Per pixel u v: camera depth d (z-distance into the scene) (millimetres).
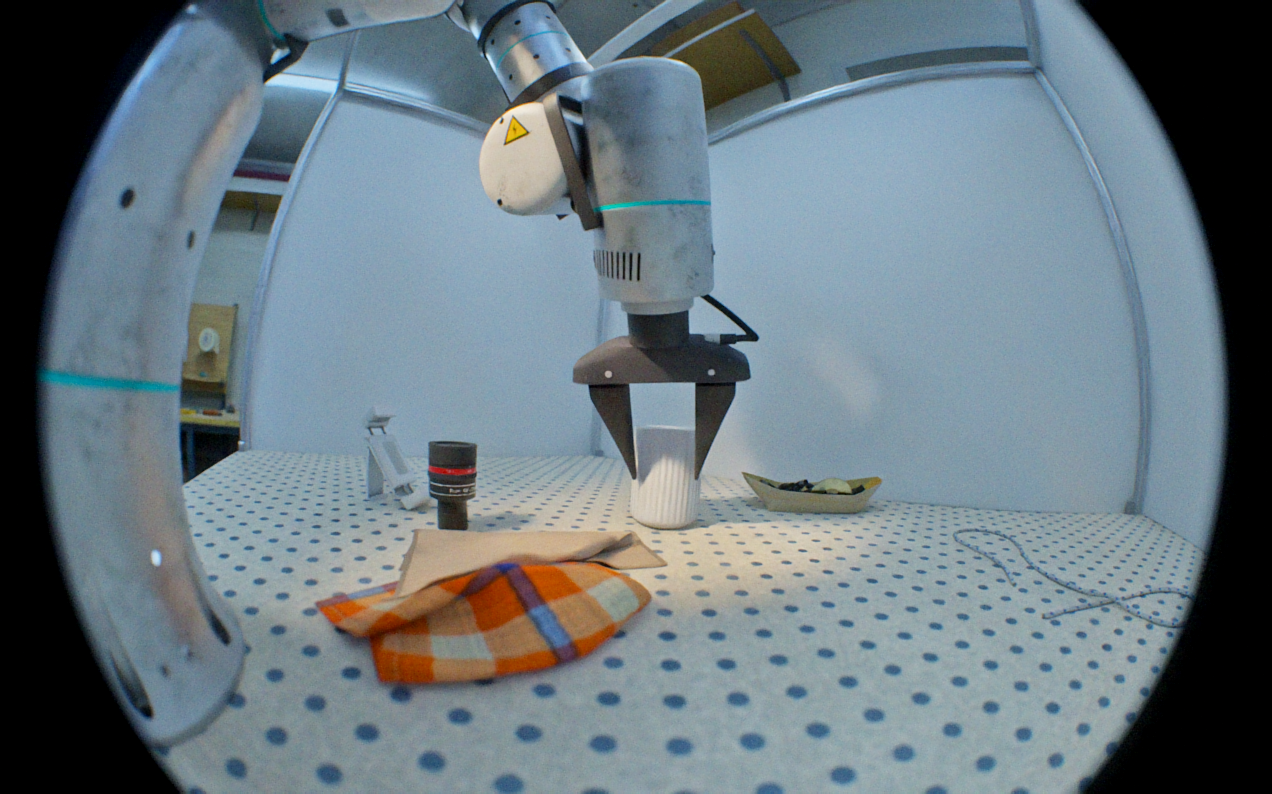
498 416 879
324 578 173
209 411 949
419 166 690
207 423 874
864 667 133
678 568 288
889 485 522
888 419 534
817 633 175
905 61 583
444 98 1351
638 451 409
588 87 214
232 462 353
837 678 130
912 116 452
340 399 617
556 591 182
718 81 970
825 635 172
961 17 346
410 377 727
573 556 257
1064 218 256
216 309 1192
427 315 748
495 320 867
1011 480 361
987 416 404
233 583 116
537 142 242
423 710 98
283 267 503
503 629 158
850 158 570
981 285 408
